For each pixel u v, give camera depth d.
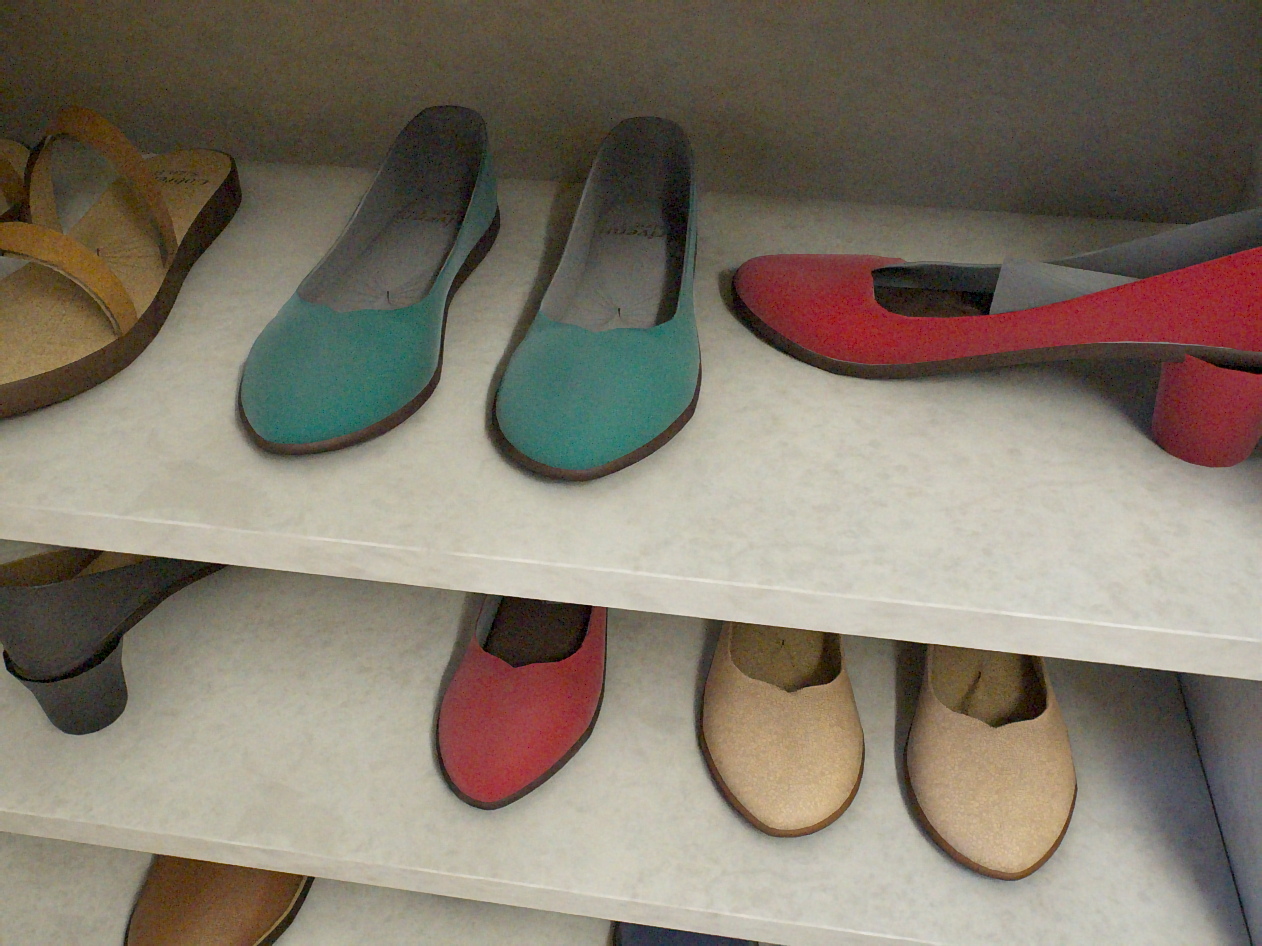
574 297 0.563
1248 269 0.421
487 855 0.563
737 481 0.466
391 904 0.766
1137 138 0.644
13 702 0.638
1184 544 0.437
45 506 0.453
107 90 0.723
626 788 0.594
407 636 0.678
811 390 0.518
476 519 0.447
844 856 0.563
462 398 0.512
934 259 0.616
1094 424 0.498
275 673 0.655
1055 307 0.464
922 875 0.555
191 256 0.600
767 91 0.660
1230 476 0.470
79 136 0.541
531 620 0.653
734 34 0.645
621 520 0.447
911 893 0.547
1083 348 0.471
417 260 0.588
